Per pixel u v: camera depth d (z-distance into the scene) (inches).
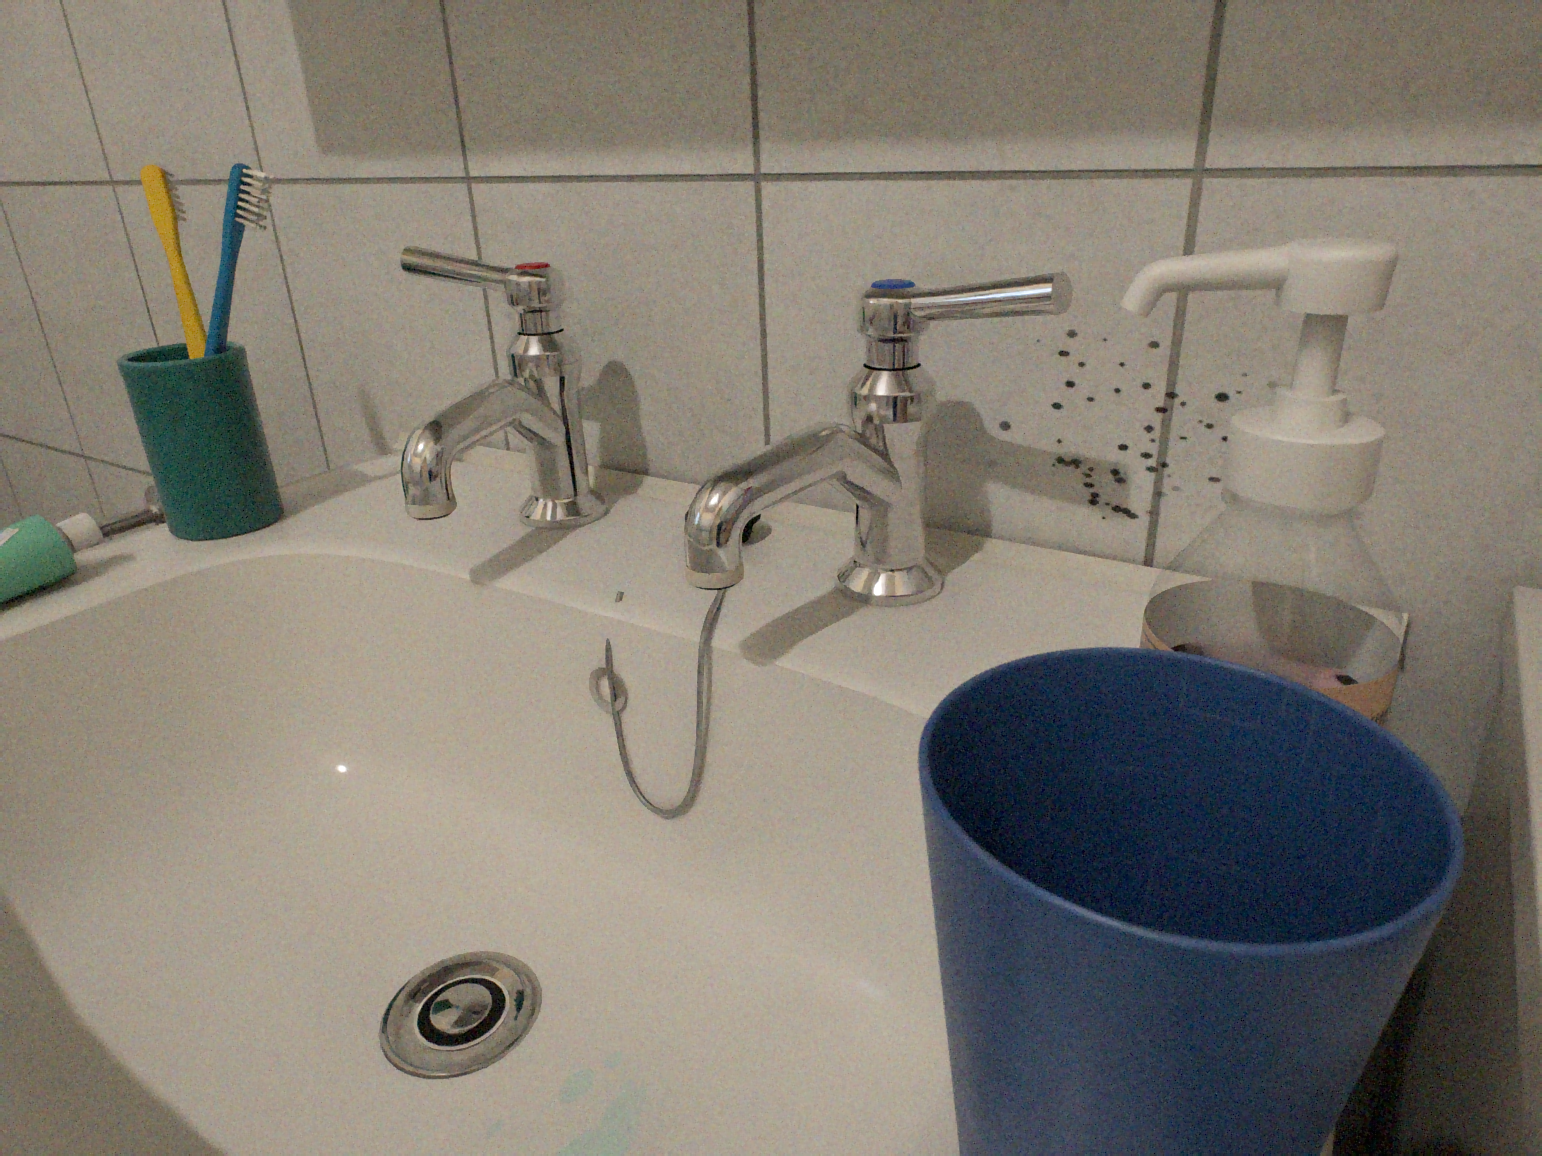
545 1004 16.56
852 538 20.11
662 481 22.85
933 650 15.76
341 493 23.85
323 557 20.86
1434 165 13.51
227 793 20.68
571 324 22.87
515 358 20.03
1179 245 15.54
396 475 24.97
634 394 22.62
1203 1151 5.33
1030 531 18.63
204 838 19.96
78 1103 14.90
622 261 21.44
